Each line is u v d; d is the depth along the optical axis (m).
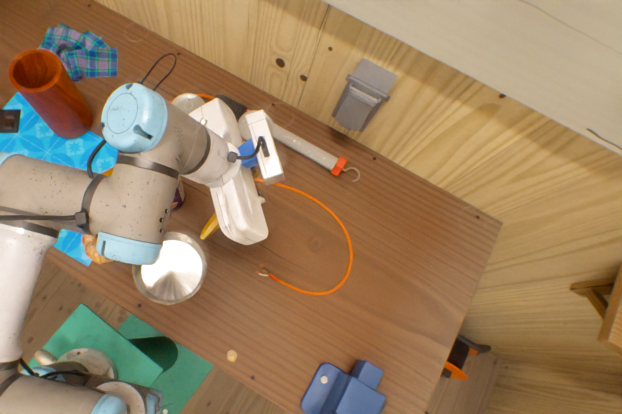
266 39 0.746
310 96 0.825
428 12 0.499
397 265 0.799
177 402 1.523
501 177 0.725
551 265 0.878
